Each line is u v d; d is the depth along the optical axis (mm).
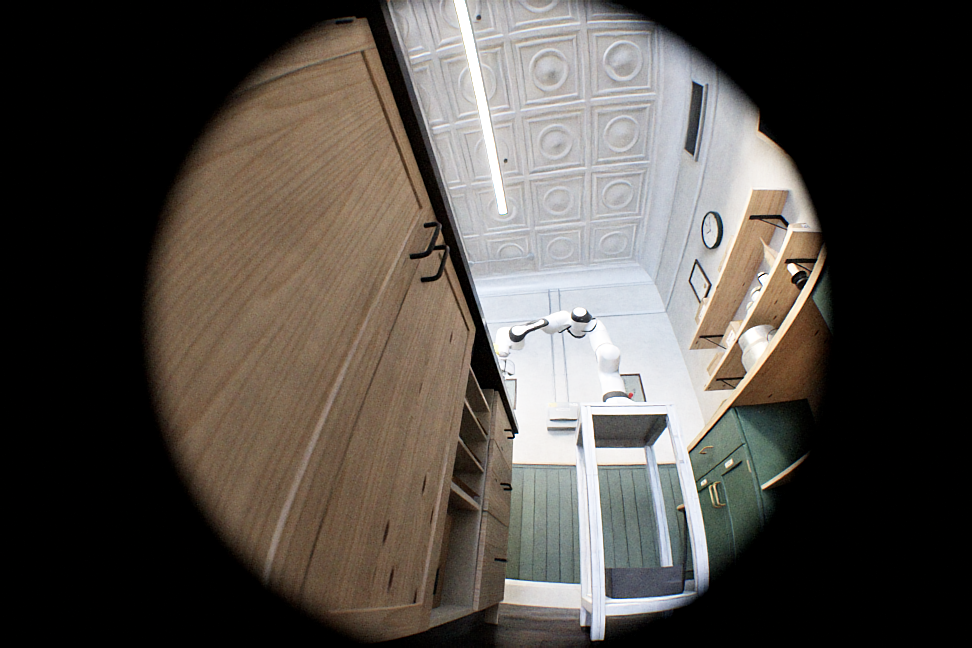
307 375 317
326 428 329
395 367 488
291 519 264
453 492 798
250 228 255
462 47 2153
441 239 734
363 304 426
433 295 681
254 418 249
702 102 1847
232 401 230
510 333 1719
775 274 1196
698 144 2064
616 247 3433
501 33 2059
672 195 2714
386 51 464
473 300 913
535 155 2776
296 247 311
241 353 243
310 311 328
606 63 2127
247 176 250
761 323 1431
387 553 426
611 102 2344
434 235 591
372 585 378
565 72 2221
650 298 3402
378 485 426
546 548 2052
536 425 2707
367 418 406
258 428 252
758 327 1294
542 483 2363
